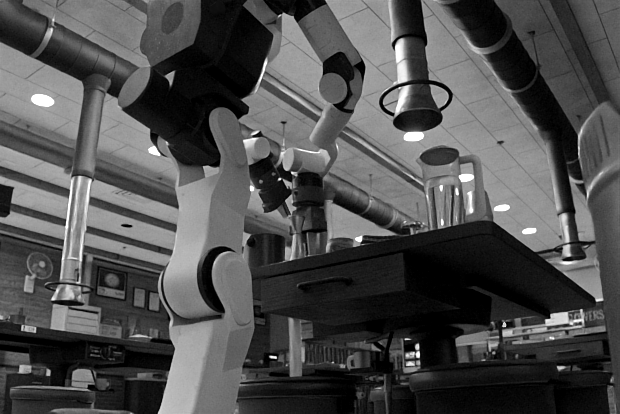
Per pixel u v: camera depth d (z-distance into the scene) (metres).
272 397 1.472
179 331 1.237
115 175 5.357
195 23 1.294
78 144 3.310
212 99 1.391
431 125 2.099
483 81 4.308
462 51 3.944
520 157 5.612
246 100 4.525
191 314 1.223
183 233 1.269
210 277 1.168
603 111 0.595
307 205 1.552
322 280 1.304
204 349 1.151
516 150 5.460
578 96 4.509
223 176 1.270
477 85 4.362
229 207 1.296
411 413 1.987
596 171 0.613
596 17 3.563
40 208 6.708
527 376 1.140
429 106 1.968
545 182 6.238
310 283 1.321
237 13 1.365
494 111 4.744
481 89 4.417
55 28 3.200
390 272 1.253
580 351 3.213
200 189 1.288
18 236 7.686
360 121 4.885
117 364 3.089
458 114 4.789
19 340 2.535
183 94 1.236
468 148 5.408
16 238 7.712
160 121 1.224
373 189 6.347
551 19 3.596
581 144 0.655
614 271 0.572
